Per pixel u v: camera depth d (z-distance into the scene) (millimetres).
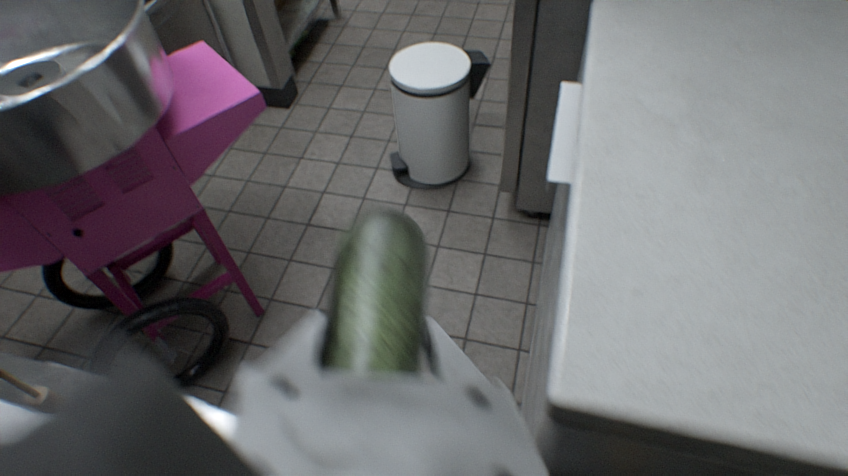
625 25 964
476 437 156
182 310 1312
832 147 737
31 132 836
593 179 733
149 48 976
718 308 596
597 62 900
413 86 1606
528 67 1335
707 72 862
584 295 620
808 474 520
